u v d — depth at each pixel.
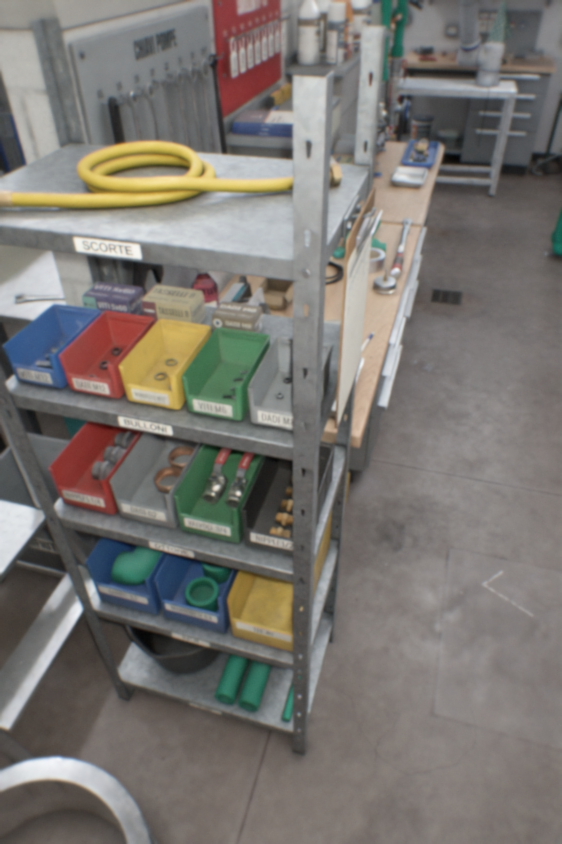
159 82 1.267
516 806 1.600
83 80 1.108
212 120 1.688
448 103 5.862
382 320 1.863
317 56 2.259
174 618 1.479
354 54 2.448
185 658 1.654
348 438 1.382
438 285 3.922
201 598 1.496
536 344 3.353
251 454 1.321
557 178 5.535
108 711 1.807
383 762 1.688
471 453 2.669
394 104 3.986
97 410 1.022
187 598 1.464
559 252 4.126
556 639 1.971
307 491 0.994
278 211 0.857
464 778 1.654
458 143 5.812
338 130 3.373
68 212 0.864
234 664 1.728
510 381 3.085
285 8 2.153
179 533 1.242
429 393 3.014
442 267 4.121
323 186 0.668
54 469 1.260
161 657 1.600
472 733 1.746
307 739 1.738
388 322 1.853
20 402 1.068
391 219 2.502
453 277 4.005
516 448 2.691
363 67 0.929
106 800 1.427
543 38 5.331
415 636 1.986
